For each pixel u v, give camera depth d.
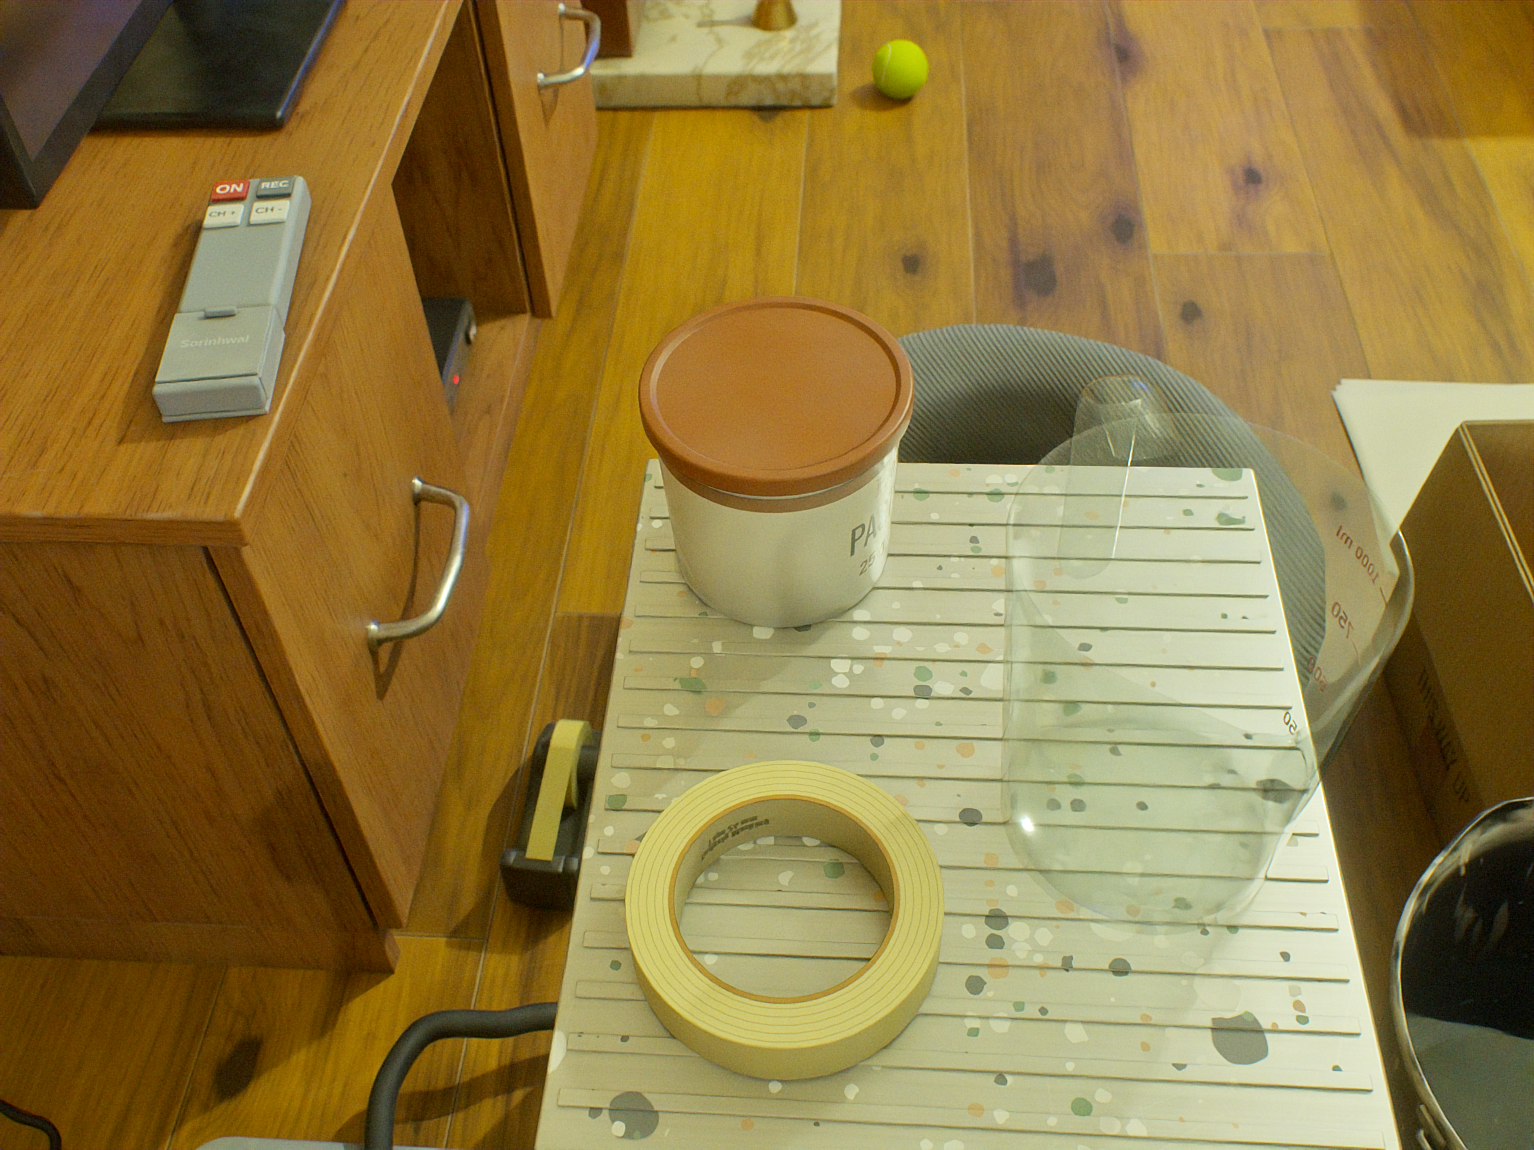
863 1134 0.487
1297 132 1.729
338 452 0.889
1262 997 0.511
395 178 1.355
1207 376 1.461
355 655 0.926
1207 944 0.525
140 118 0.949
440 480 1.100
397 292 0.992
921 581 0.642
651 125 1.811
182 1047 1.055
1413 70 1.803
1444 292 1.526
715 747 0.592
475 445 1.336
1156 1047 0.501
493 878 1.131
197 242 0.840
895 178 1.710
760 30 1.849
